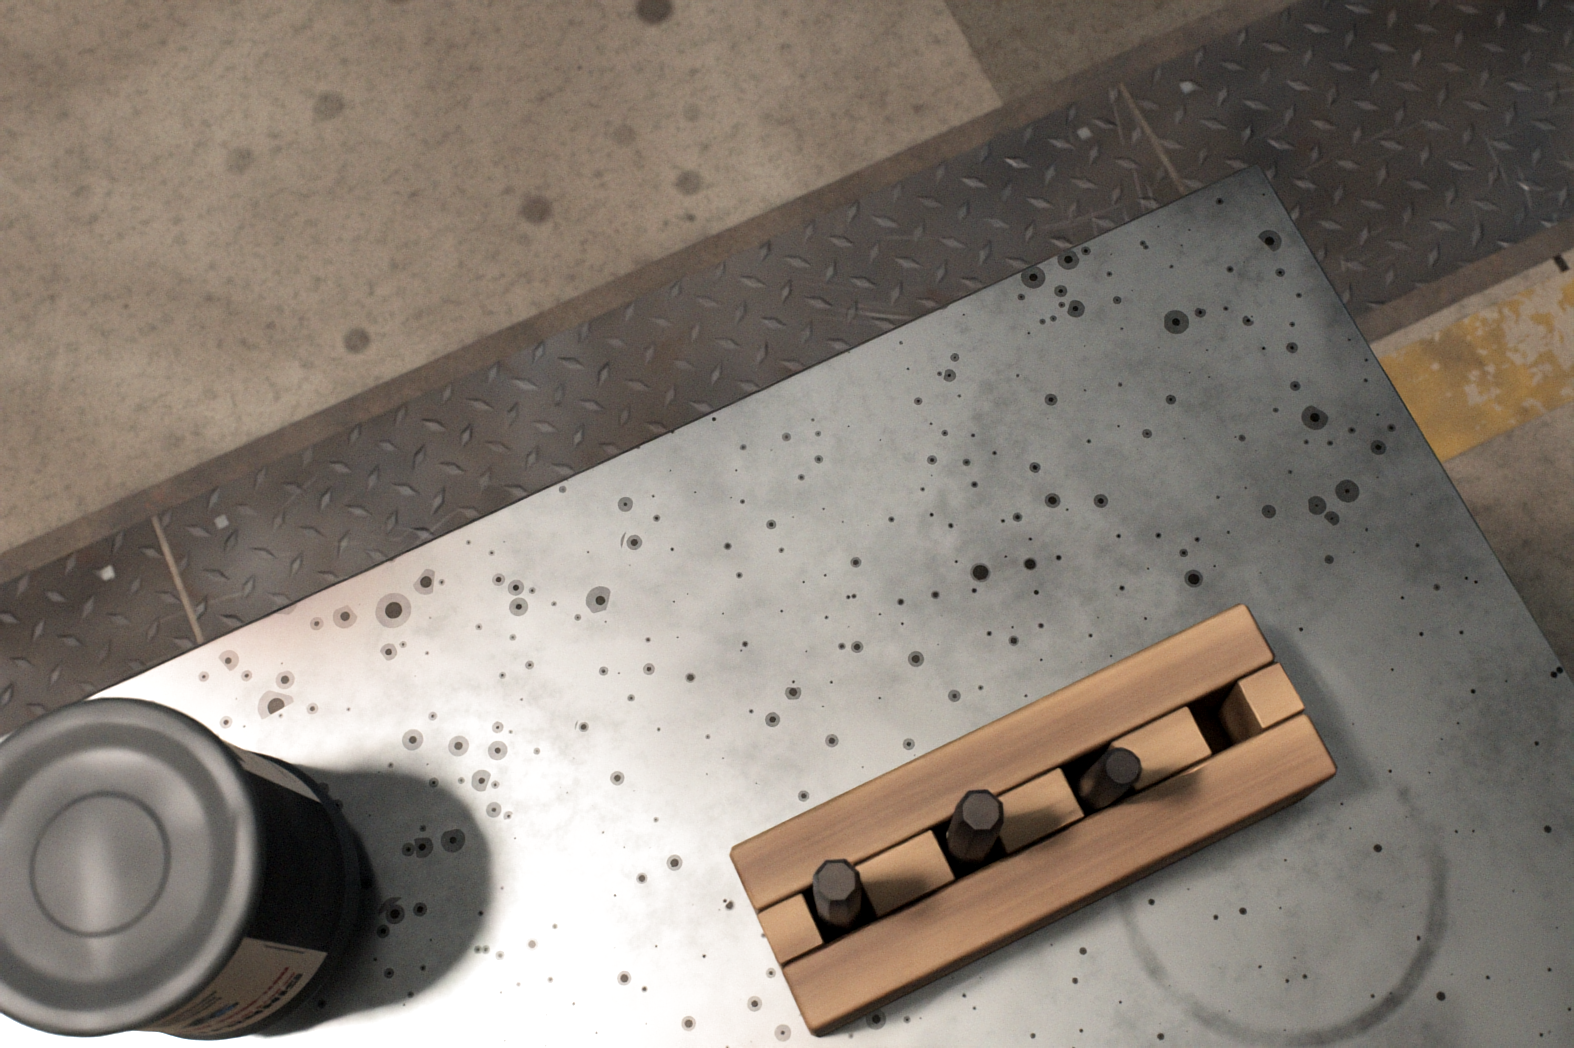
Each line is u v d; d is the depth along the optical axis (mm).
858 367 680
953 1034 612
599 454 1578
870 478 668
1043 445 669
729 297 1615
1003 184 1637
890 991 569
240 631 660
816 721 643
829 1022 567
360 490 1577
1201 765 585
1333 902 619
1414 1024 607
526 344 1610
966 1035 611
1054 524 660
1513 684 638
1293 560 653
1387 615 647
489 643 656
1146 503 661
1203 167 1634
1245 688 590
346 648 657
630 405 1590
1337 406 669
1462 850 623
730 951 622
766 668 649
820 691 646
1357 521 657
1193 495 662
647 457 673
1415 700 638
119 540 1572
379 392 1602
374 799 641
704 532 664
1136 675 593
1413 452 663
